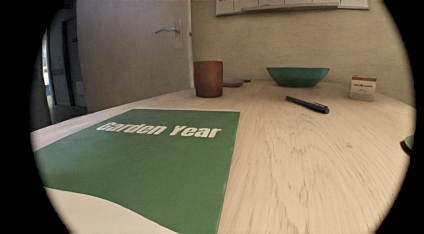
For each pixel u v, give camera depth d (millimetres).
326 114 292
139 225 80
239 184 121
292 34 911
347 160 145
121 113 292
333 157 152
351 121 251
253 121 260
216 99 438
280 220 90
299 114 294
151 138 187
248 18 973
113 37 1083
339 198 102
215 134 196
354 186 111
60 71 3656
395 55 739
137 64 1072
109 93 1217
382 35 744
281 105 363
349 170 130
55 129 227
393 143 169
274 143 185
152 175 122
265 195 110
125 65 1105
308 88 635
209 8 1039
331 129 221
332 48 855
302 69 585
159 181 115
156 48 1000
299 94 500
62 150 153
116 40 1081
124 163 137
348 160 145
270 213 95
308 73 591
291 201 103
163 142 177
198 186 111
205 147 165
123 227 78
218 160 142
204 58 1133
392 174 117
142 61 1054
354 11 770
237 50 1042
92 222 78
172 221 84
